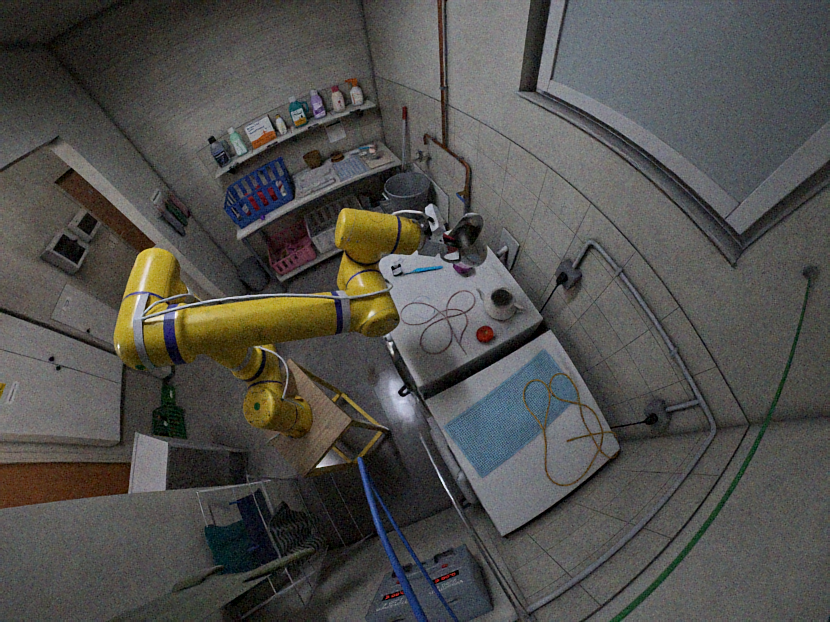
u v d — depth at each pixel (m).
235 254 2.230
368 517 1.524
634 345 0.700
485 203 1.225
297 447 0.990
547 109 0.578
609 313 0.776
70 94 0.446
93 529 0.296
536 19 0.398
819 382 0.179
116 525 0.359
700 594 0.146
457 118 1.005
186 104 0.941
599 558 0.340
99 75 0.519
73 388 0.864
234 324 0.434
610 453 0.767
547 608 0.291
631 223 0.544
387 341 1.218
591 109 0.483
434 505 1.553
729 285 0.326
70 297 0.982
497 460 0.814
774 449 0.223
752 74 0.151
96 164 0.623
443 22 0.630
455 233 0.776
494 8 0.439
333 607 0.562
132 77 0.630
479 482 0.787
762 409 0.289
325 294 0.563
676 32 0.203
